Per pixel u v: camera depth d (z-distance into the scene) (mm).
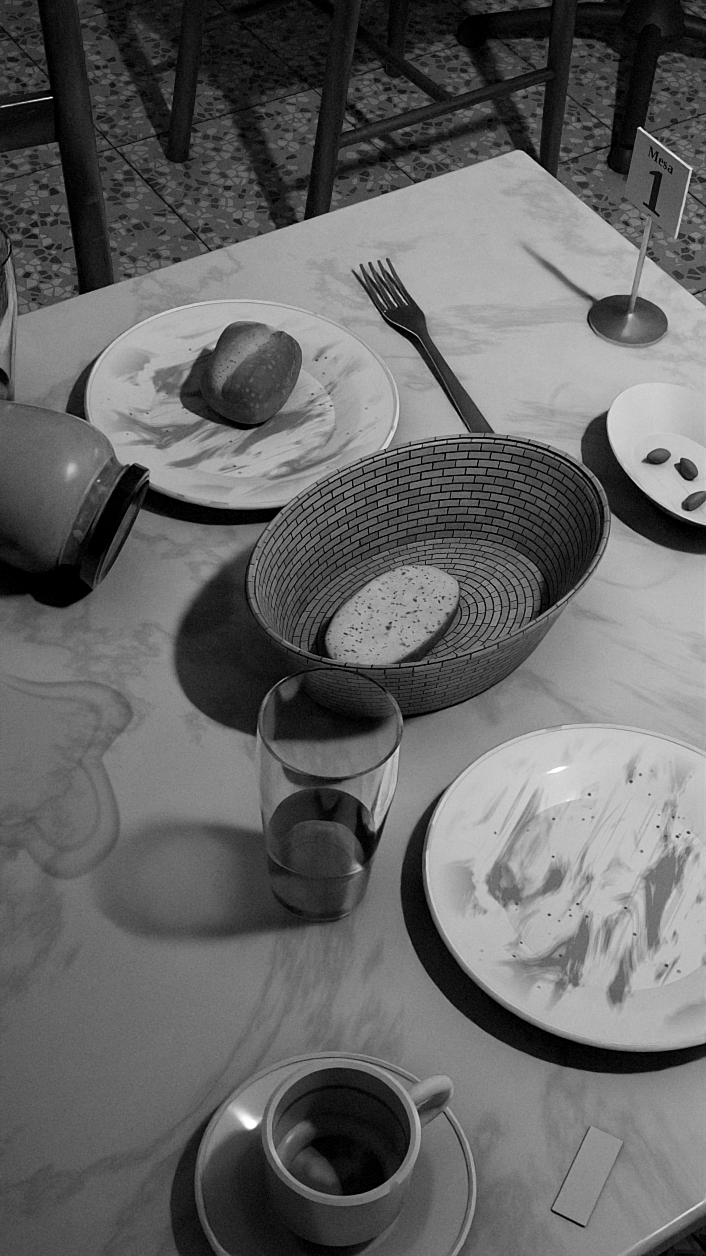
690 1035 838
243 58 2782
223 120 2667
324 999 860
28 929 877
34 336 1170
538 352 1187
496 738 971
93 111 2664
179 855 910
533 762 942
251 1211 778
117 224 2485
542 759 944
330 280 1225
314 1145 799
